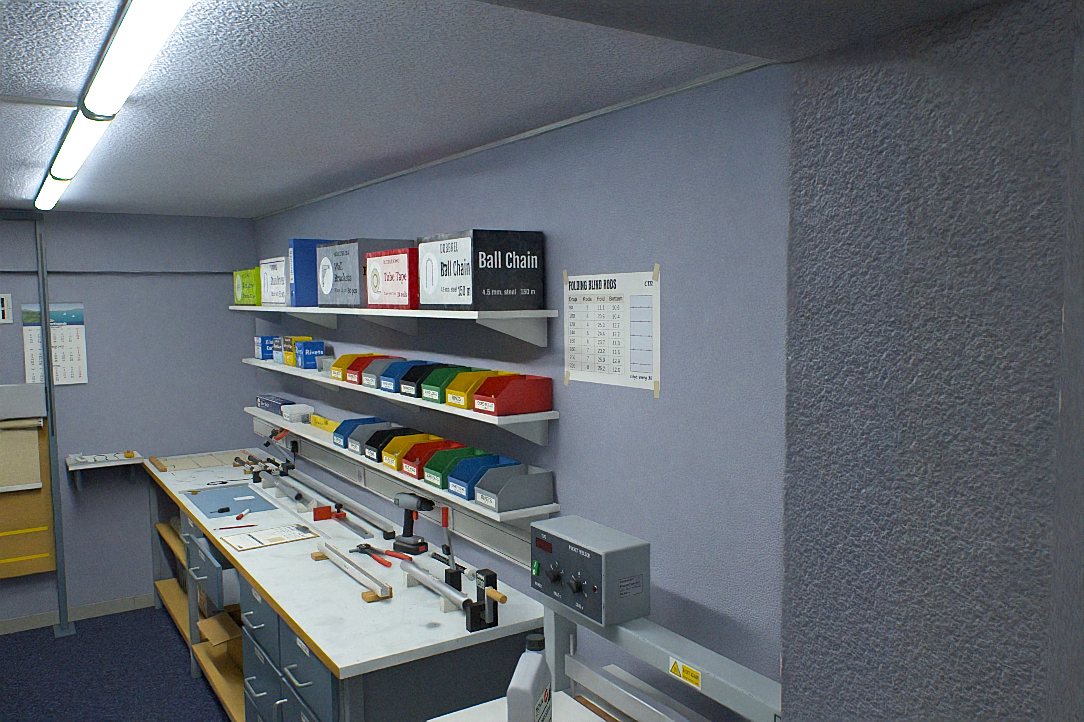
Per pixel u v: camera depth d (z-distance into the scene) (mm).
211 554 3599
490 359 2856
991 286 467
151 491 5027
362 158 3010
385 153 2909
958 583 493
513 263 2462
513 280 2466
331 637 2378
